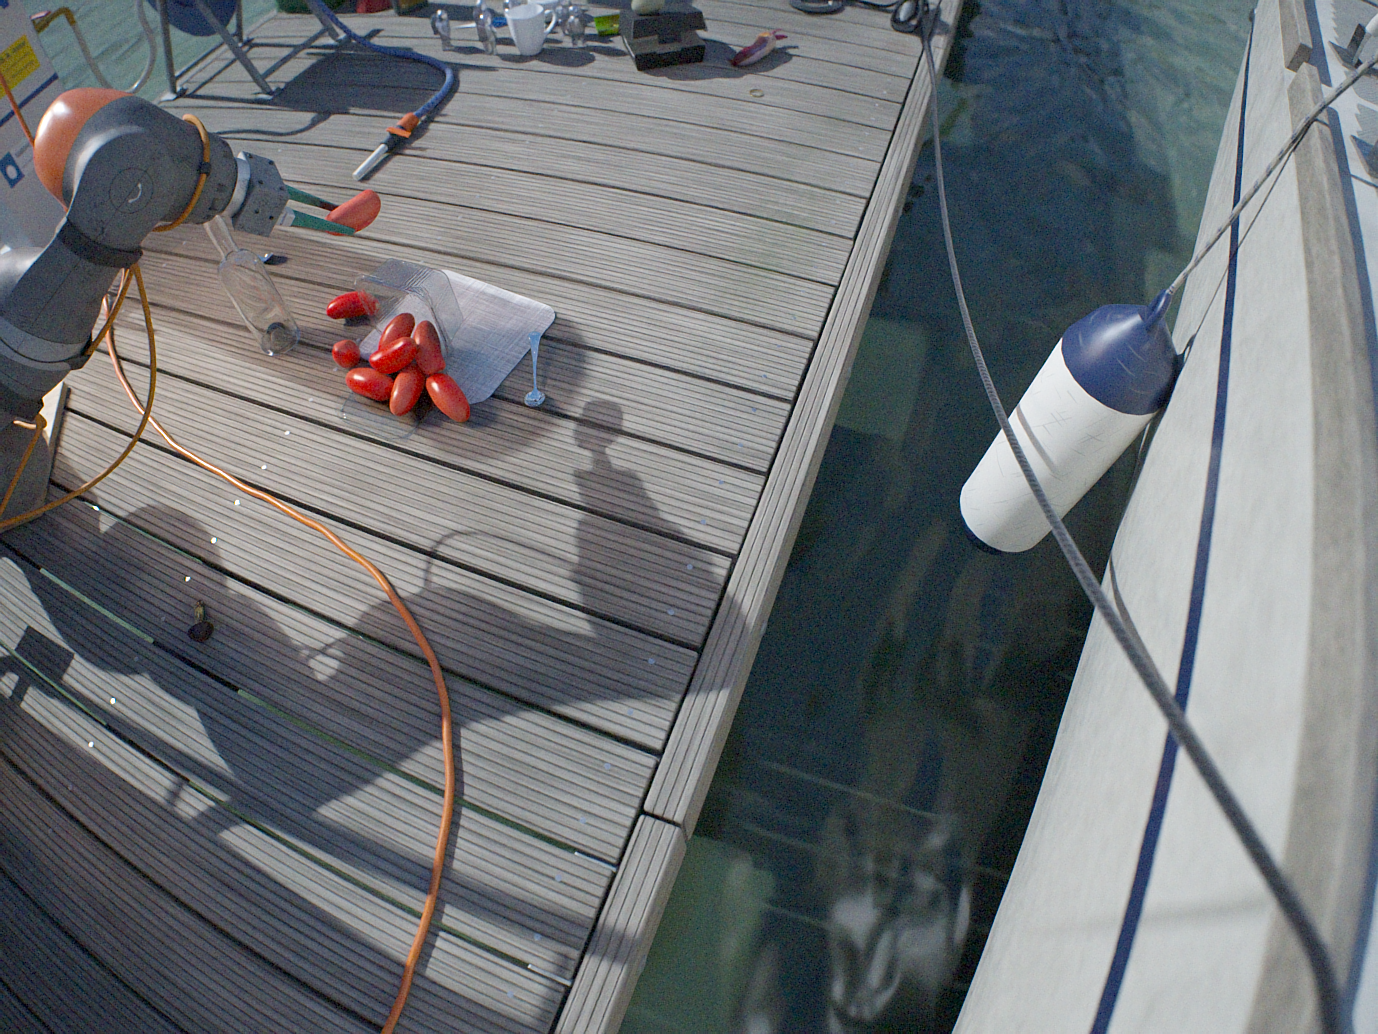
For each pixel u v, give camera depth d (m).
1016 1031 0.457
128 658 0.806
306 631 0.831
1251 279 0.551
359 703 0.788
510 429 0.978
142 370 1.057
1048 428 0.862
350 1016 0.624
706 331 1.066
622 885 0.694
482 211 1.223
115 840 0.691
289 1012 0.615
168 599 0.850
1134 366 0.742
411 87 1.481
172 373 1.055
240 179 0.669
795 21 1.615
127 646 0.814
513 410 0.995
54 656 0.803
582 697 0.793
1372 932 0.235
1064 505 0.961
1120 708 0.548
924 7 1.563
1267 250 0.527
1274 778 0.291
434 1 1.748
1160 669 0.487
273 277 1.156
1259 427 0.448
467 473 0.960
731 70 1.482
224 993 0.618
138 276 0.602
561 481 0.936
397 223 1.215
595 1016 0.630
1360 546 0.292
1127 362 0.744
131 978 0.613
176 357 1.068
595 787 0.745
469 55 1.549
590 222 1.200
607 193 1.242
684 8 1.441
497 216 1.214
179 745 0.753
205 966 0.630
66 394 1.036
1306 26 0.592
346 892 0.683
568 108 1.397
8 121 1.027
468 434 0.975
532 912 0.680
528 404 0.982
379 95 1.468
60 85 1.110
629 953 0.661
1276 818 0.276
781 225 1.192
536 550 0.886
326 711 0.782
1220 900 0.291
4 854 0.664
